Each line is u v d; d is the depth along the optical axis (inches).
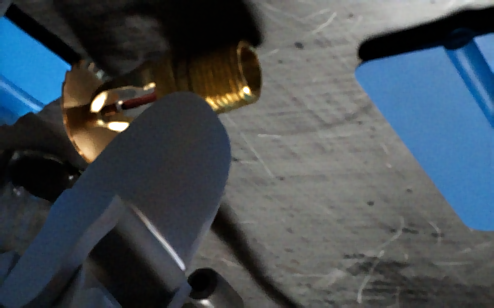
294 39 9.47
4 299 5.34
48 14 10.37
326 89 10.13
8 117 12.47
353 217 12.82
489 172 10.34
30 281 5.29
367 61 9.15
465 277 13.56
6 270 5.56
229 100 9.52
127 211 5.40
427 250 13.10
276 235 14.15
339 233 13.43
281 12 9.13
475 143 9.89
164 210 5.55
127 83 9.99
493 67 8.63
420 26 8.71
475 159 10.18
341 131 10.84
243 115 11.16
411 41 8.96
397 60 8.97
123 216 5.40
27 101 11.85
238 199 13.37
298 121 10.92
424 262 13.49
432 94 9.31
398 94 9.50
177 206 5.62
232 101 9.53
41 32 10.76
